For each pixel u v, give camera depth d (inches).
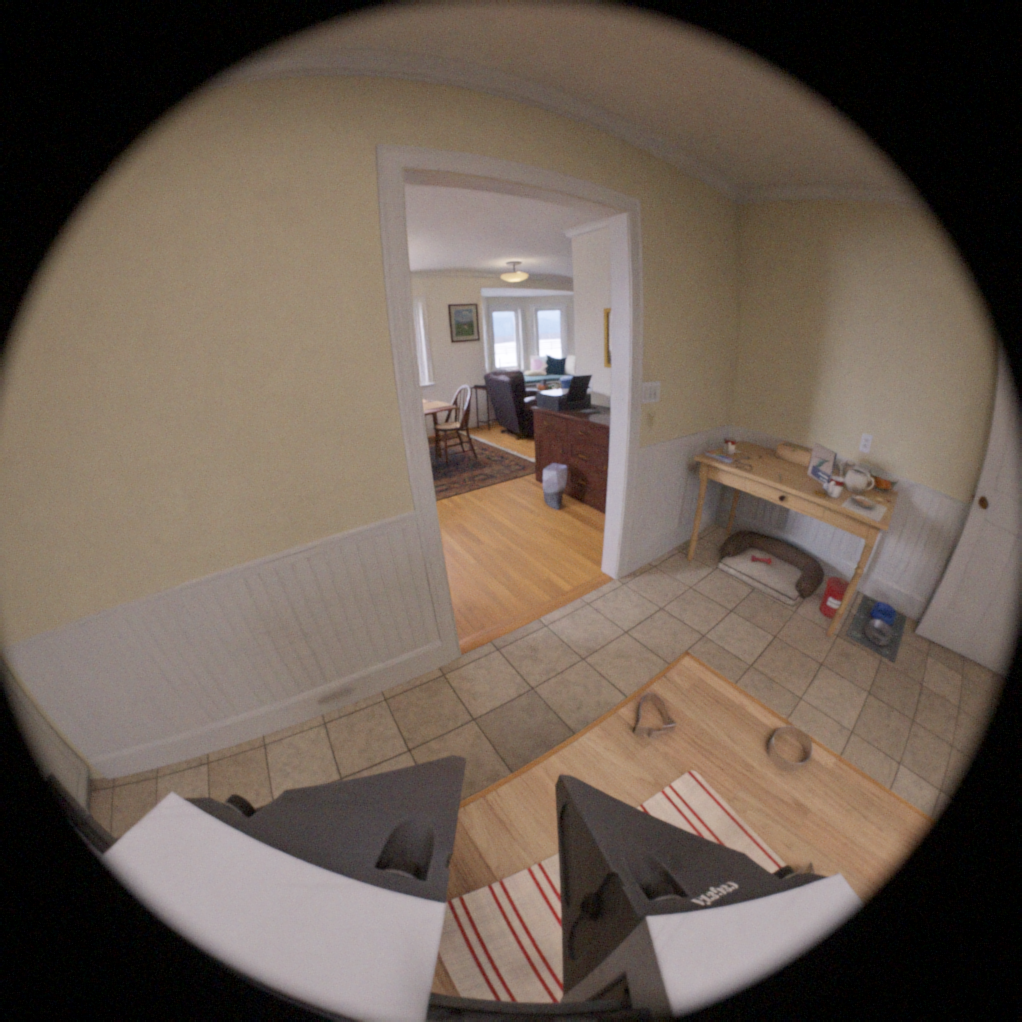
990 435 34.34
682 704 21.43
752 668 61.94
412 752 53.56
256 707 52.22
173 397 33.33
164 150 19.21
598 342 135.32
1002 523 34.72
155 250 25.33
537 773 18.41
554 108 40.30
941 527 52.72
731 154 49.70
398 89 29.95
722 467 78.80
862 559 55.22
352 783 2.45
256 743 52.43
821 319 66.78
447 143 37.12
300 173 30.49
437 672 69.47
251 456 41.26
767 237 69.12
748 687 58.20
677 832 2.40
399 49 24.35
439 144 36.73
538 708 60.85
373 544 54.87
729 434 101.53
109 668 35.80
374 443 49.78
